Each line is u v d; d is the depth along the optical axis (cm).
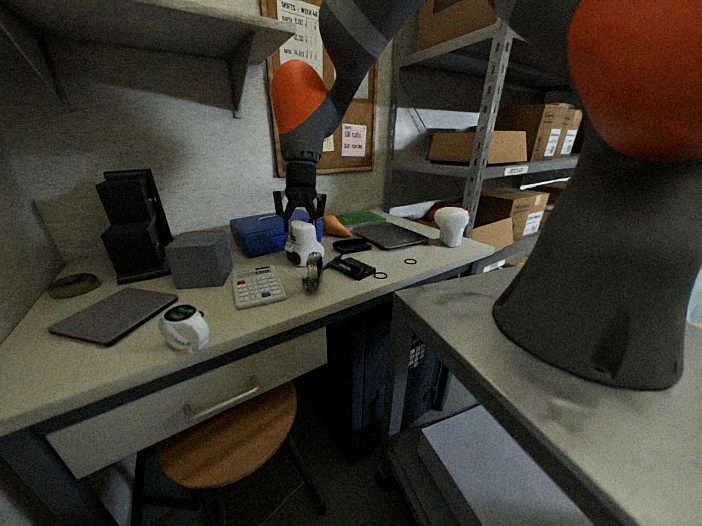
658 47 23.5
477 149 84.0
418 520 63.3
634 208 32.9
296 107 55.4
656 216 31.6
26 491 43.1
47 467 37.5
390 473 82.1
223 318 48.4
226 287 58.8
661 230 30.9
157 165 78.5
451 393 117.6
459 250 77.2
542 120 102.8
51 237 71.6
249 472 50.7
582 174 39.0
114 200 63.2
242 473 50.1
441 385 104.5
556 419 30.8
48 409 33.1
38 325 47.1
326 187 110.5
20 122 62.2
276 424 58.6
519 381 35.7
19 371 37.6
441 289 58.1
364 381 77.2
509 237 118.4
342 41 46.4
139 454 90.3
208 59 76.2
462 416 74.3
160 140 76.8
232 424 58.7
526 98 160.9
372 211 121.7
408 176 132.5
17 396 33.8
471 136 92.0
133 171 70.7
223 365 47.7
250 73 82.6
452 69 116.9
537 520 53.8
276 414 60.8
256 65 82.7
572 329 36.4
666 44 23.1
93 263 71.6
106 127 70.1
